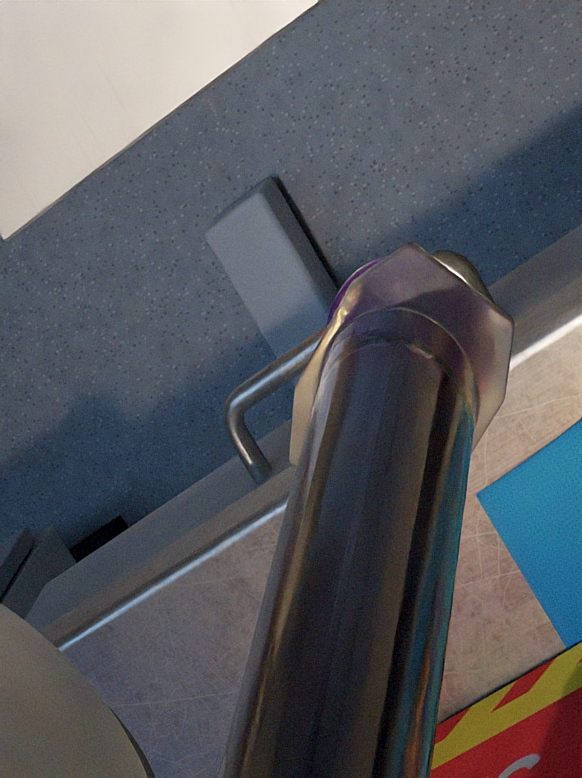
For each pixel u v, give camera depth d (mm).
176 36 661
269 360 1720
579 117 1556
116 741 254
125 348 1748
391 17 1551
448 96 1571
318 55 1578
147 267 1704
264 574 673
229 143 1632
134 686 710
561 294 623
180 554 689
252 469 772
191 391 1753
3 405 1809
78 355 1763
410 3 1542
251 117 1616
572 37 1527
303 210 1645
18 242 1722
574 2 1513
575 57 1534
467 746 650
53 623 736
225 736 711
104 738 250
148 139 1646
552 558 642
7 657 243
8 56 679
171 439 1783
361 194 1627
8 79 683
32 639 257
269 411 1745
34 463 1832
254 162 1635
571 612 651
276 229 1602
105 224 1694
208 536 683
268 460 790
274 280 1624
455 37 1547
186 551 687
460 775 637
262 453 776
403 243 1640
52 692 245
